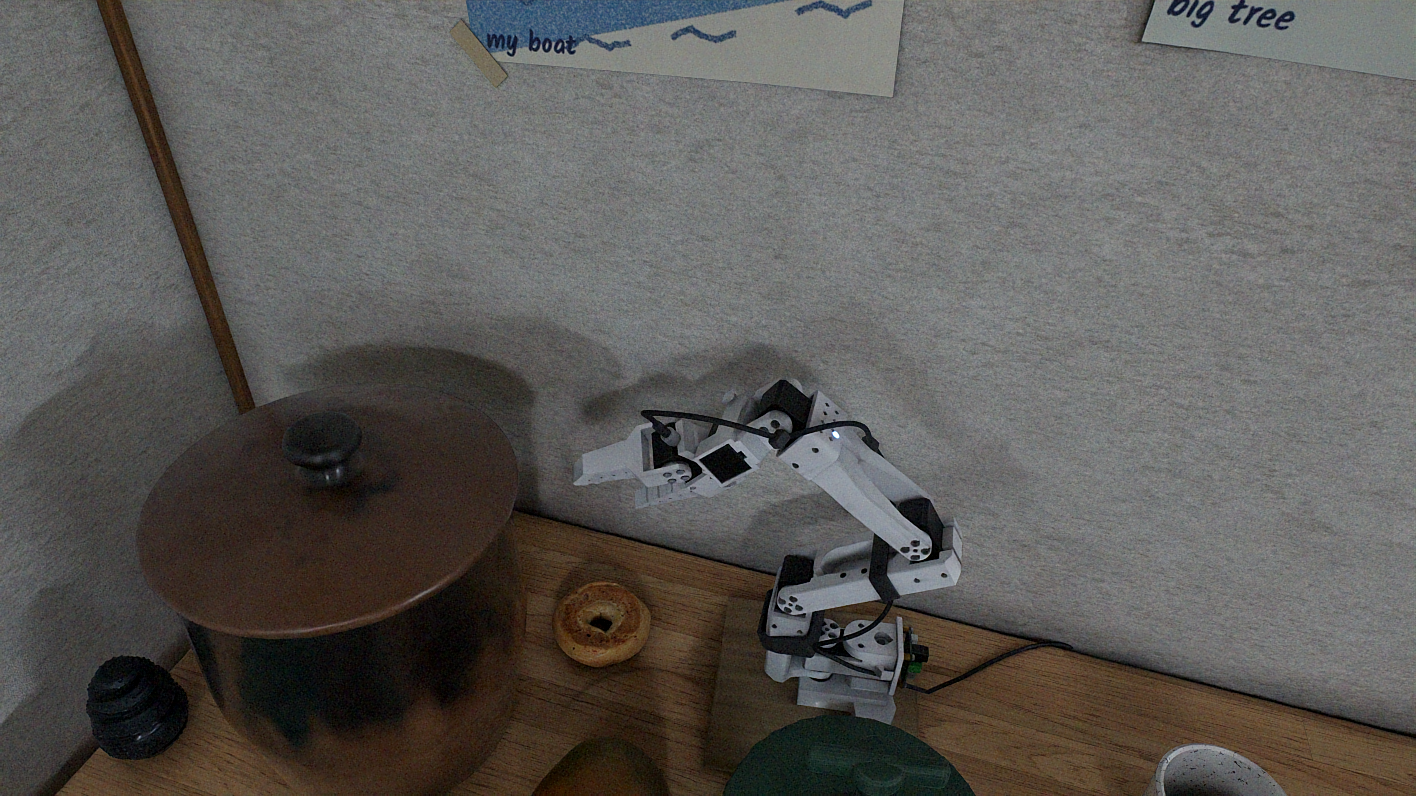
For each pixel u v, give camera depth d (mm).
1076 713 794
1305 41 525
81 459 817
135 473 879
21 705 810
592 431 875
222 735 745
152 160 823
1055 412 715
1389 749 778
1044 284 657
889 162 639
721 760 734
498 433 668
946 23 576
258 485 593
